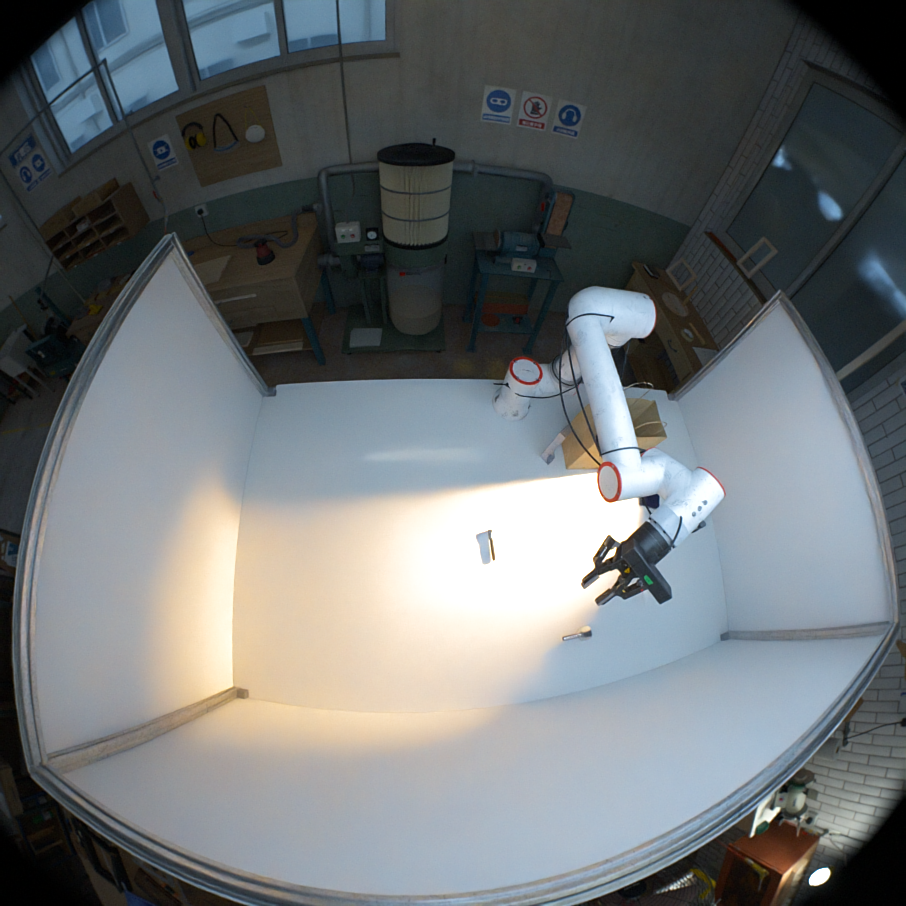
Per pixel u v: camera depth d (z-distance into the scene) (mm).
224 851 155
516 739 565
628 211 1684
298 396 1170
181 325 635
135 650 418
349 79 942
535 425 1172
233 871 118
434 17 646
